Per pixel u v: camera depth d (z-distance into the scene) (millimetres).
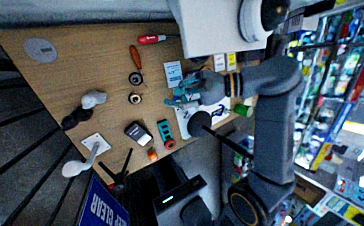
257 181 211
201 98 238
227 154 2029
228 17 218
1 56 334
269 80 178
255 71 196
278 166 178
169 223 477
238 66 596
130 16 299
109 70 313
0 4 145
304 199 1193
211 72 231
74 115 253
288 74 160
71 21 256
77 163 216
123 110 366
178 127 507
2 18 189
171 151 528
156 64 377
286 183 178
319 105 1838
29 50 222
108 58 303
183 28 182
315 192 1063
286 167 177
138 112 394
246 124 2493
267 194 196
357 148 5928
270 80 177
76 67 273
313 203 1110
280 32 730
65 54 255
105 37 285
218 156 2270
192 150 1787
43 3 164
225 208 290
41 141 351
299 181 1180
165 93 426
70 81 275
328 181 2826
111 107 345
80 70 279
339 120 2330
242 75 205
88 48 274
